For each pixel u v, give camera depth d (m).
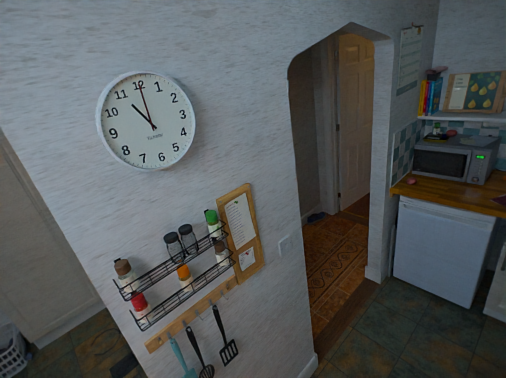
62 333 2.426
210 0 0.746
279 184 1.132
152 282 0.758
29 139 0.555
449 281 1.990
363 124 3.221
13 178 1.899
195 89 0.778
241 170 0.970
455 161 1.866
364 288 2.330
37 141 0.565
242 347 1.223
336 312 2.169
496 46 1.723
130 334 0.820
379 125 1.783
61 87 0.571
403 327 1.973
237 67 0.857
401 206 2.021
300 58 2.609
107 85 0.598
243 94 0.897
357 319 2.088
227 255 0.951
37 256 2.103
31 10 0.513
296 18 0.979
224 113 0.864
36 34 0.526
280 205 1.170
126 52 0.637
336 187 3.259
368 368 1.769
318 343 1.969
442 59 1.950
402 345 1.862
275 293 1.302
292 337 1.521
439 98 2.038
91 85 0.606
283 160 1.114
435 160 1.956
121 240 0.734
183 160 0.804
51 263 2.179
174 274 0.878
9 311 2.063
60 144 0.593
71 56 0.570
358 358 1.834
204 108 0.811
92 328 2.439
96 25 0.587
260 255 1.131
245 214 1.020
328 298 2.304
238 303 1.131
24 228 2.007
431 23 1.819
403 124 1.899
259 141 0.997
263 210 1.102
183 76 0.745
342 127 2.974
